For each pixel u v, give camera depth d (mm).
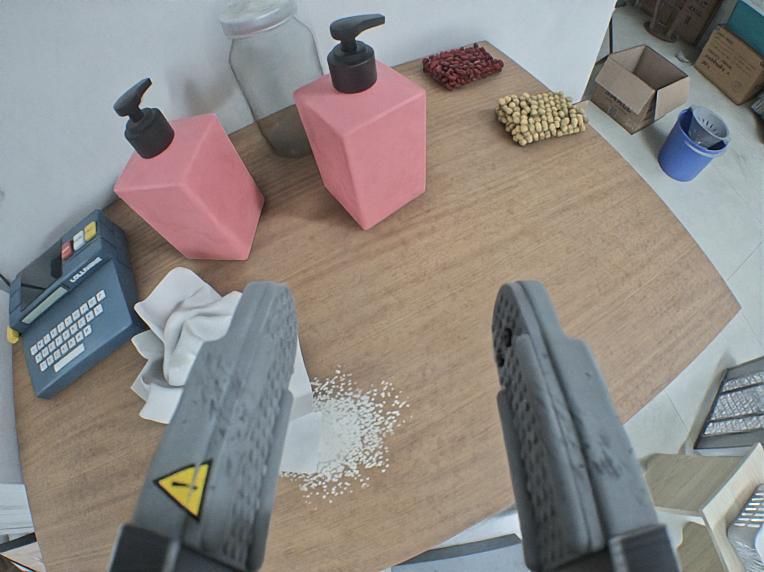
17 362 321
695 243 309
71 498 253
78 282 308
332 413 279
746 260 1206
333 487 255
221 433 60
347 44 208
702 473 653
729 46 1449
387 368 291
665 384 259
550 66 582
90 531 240
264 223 360
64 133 293
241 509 61
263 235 354
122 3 227
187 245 319
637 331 281
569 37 529
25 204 320
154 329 284
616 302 294
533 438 70
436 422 270
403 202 344
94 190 376
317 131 265
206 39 308
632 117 1463
